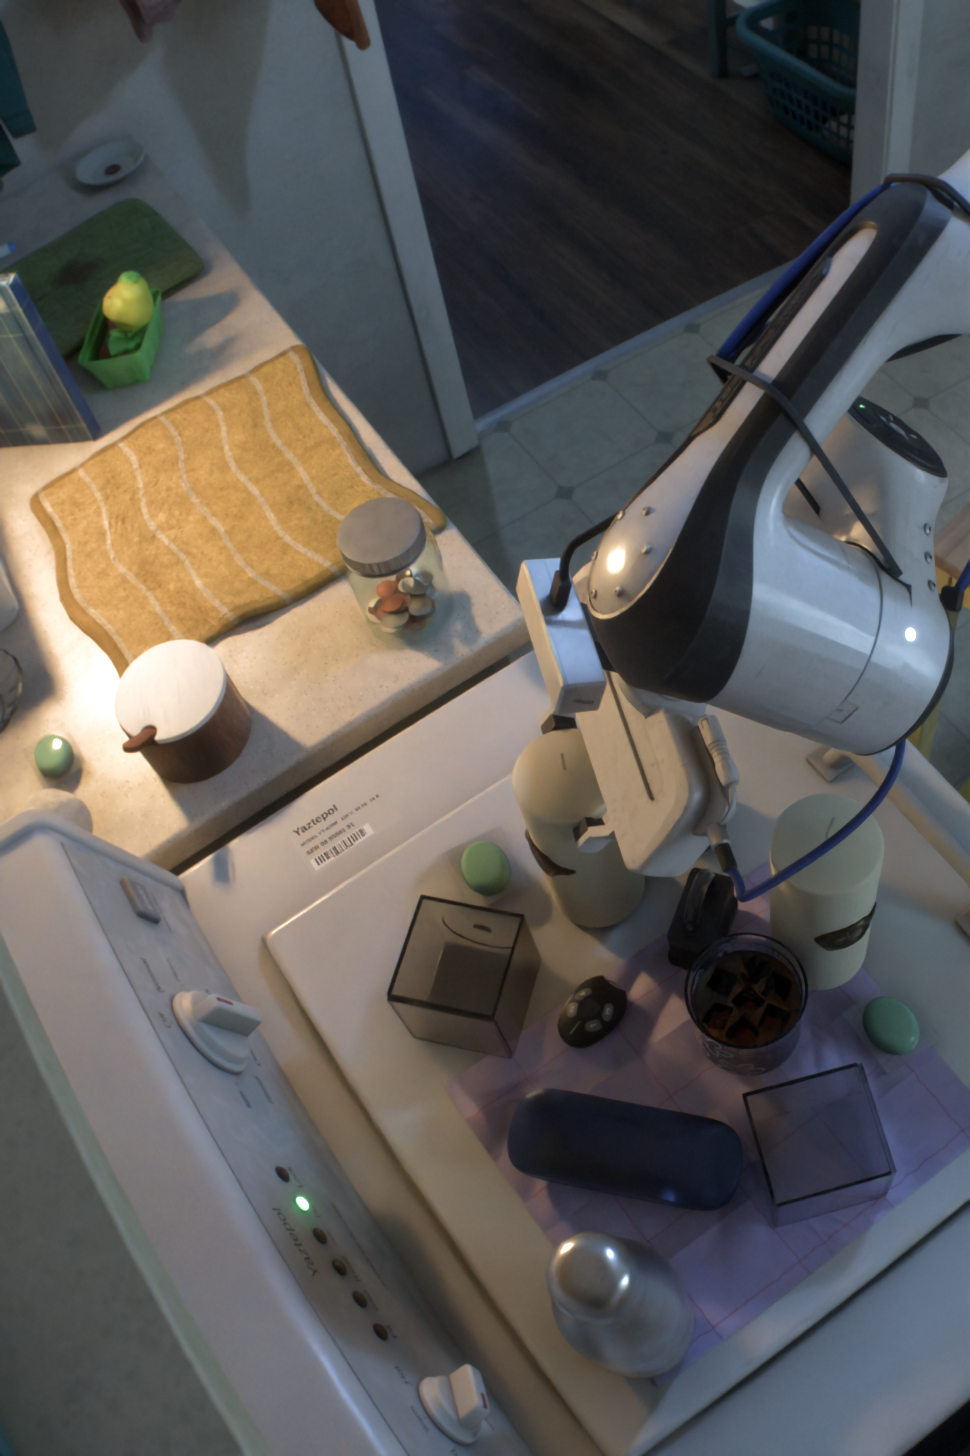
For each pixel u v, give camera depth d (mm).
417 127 2954
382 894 947
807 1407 802
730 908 919
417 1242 848
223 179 1654
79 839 848
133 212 1386
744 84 3037
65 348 1273
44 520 1158
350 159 1769
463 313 2601
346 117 1709
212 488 1177
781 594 546
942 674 607
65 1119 331
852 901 783
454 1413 706
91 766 1039
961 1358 818
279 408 1229
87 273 1321
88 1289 309
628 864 735
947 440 2431
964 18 2331
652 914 943
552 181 2828
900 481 607
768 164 2861
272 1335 660
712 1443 790
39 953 763
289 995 931
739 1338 803
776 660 558
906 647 590
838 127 2752
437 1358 771
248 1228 692
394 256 1961
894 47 2280
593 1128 829
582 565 2276
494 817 979
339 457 1193
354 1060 886
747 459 525
